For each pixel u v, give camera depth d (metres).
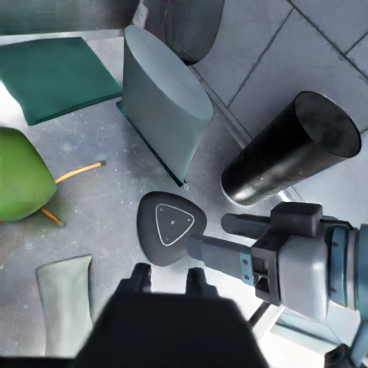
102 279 0.273
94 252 0.283
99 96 0.385
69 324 0.210
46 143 0.323
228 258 0.181
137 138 0.380
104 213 0.308
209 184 0.389
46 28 0.391
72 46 0.413
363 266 0.128
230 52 0.392
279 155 0.257
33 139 0.320
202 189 0.380
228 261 0.182
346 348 0.165
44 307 0.212
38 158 0.224
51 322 0.209
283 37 0.313
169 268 0.305
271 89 0.363
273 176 0.284
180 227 0.301
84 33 0.434
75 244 0.279
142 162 0.363
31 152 0.220
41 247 0.266
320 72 0.297
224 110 0.472
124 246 0.298
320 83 0.303
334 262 0.139
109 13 0.433
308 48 0.295
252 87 0.390
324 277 0.133
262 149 0.279
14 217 0.223
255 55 0.357
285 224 0.169
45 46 0.392
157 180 0.358
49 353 0.204
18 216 0.226
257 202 0.374
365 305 0.127
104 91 0.393
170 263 0.284
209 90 0.479
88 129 0.356
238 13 0.348
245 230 0.253
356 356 0.152
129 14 0.459
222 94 0.454
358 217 0.351
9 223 0.266
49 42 0.399
